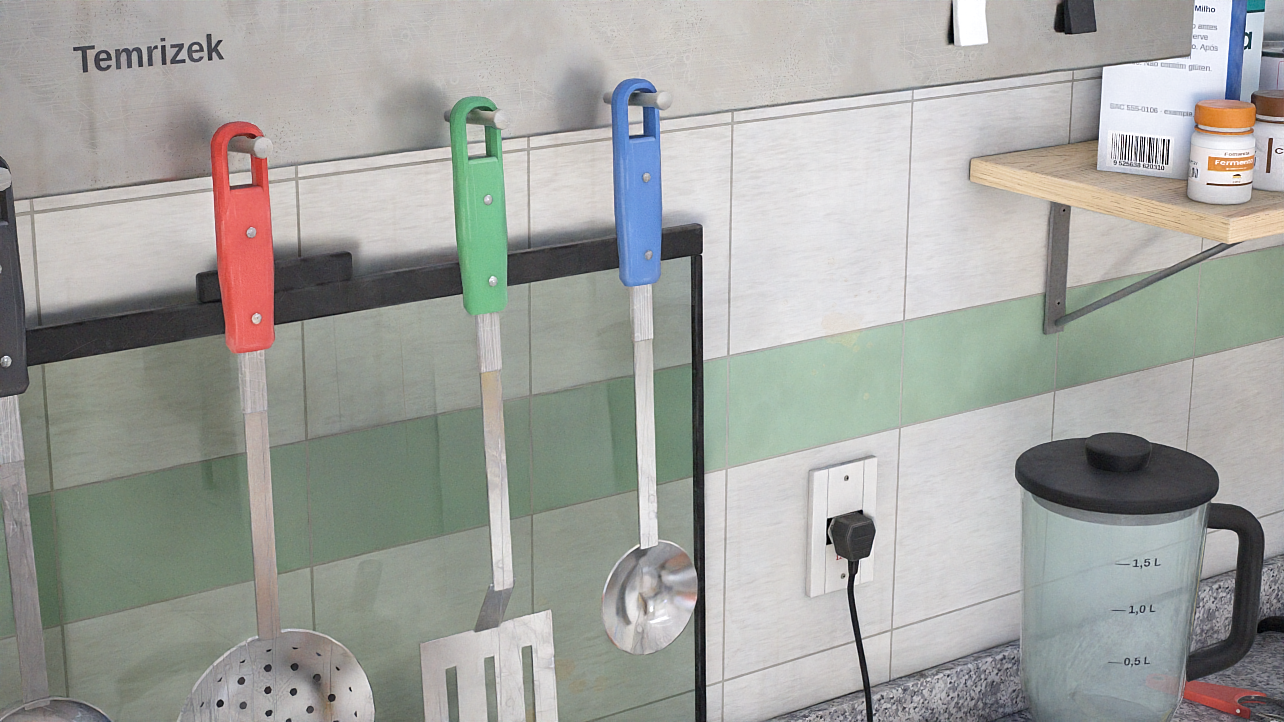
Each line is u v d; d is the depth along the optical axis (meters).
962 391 2.084
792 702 2.047
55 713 1.027
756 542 1.974
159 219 1.568
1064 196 1.928
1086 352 2.173
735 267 1.887
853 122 1.927
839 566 2.031
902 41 1.264
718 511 1.940
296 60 1.044
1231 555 2.386
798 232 1.920
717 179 1.854
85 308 1.551
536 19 1.117
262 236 1.019
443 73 1.093
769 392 1.942
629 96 1.133
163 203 1.567
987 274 2.067
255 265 1.019
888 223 1.979
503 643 1.159
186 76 1.013
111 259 1.554
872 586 2.073
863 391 2.009
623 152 1.130
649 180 1.139
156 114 1.009
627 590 1.200
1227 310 2.286
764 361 1.931
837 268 1.956
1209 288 2.261
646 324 1.161
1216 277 2.263
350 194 1.654
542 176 1.751
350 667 1.101
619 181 1.135
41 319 1.533
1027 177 1.961
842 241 1.952
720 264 1.877
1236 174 1.822
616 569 1.181
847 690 2.086
